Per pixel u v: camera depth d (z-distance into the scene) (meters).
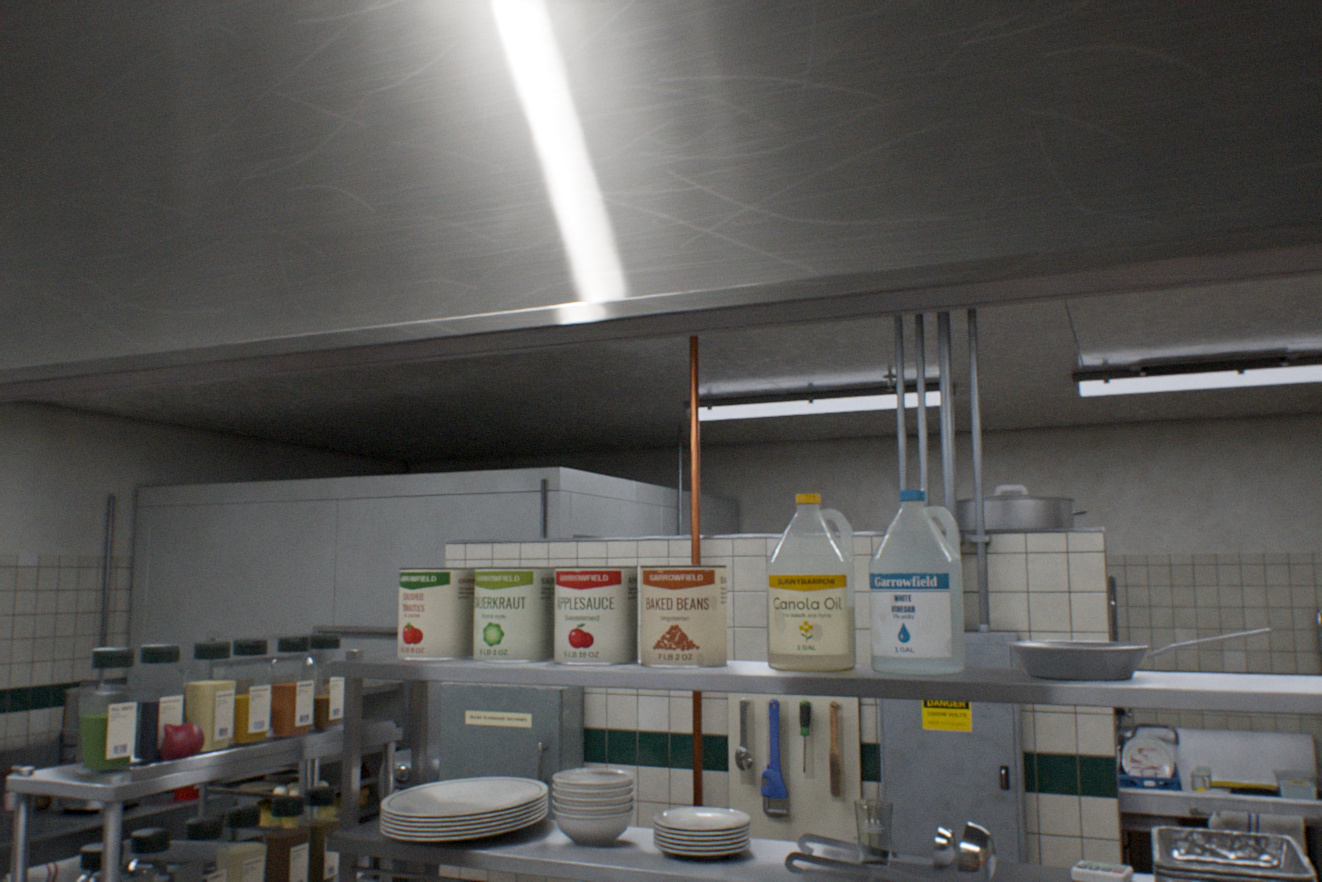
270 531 5.303
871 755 3.219
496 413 5.563
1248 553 5.672
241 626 5.308
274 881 2.187
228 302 0.718
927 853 3.023
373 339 0.621
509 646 2.071
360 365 0.675
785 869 1.833
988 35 0.541
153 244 0.751
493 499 4.832
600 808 1.963
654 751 3.484
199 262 0.732
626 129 0.615
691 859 1.898
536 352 4.083
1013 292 0.509
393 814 2.003
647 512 5.536
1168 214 0.499
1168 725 5.611
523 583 2.089
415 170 0.670
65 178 0.793
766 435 6.438
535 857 1.918
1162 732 5.714
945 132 0.544
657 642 1.950
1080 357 4.206
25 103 0.820
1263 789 5.247
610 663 2.003
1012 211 0.527
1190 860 1.741
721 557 3.469
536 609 2.095
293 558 5.230
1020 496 3.287
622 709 3.543
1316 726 5.471
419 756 2.315
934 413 5.608
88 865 1.805
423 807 2.103
